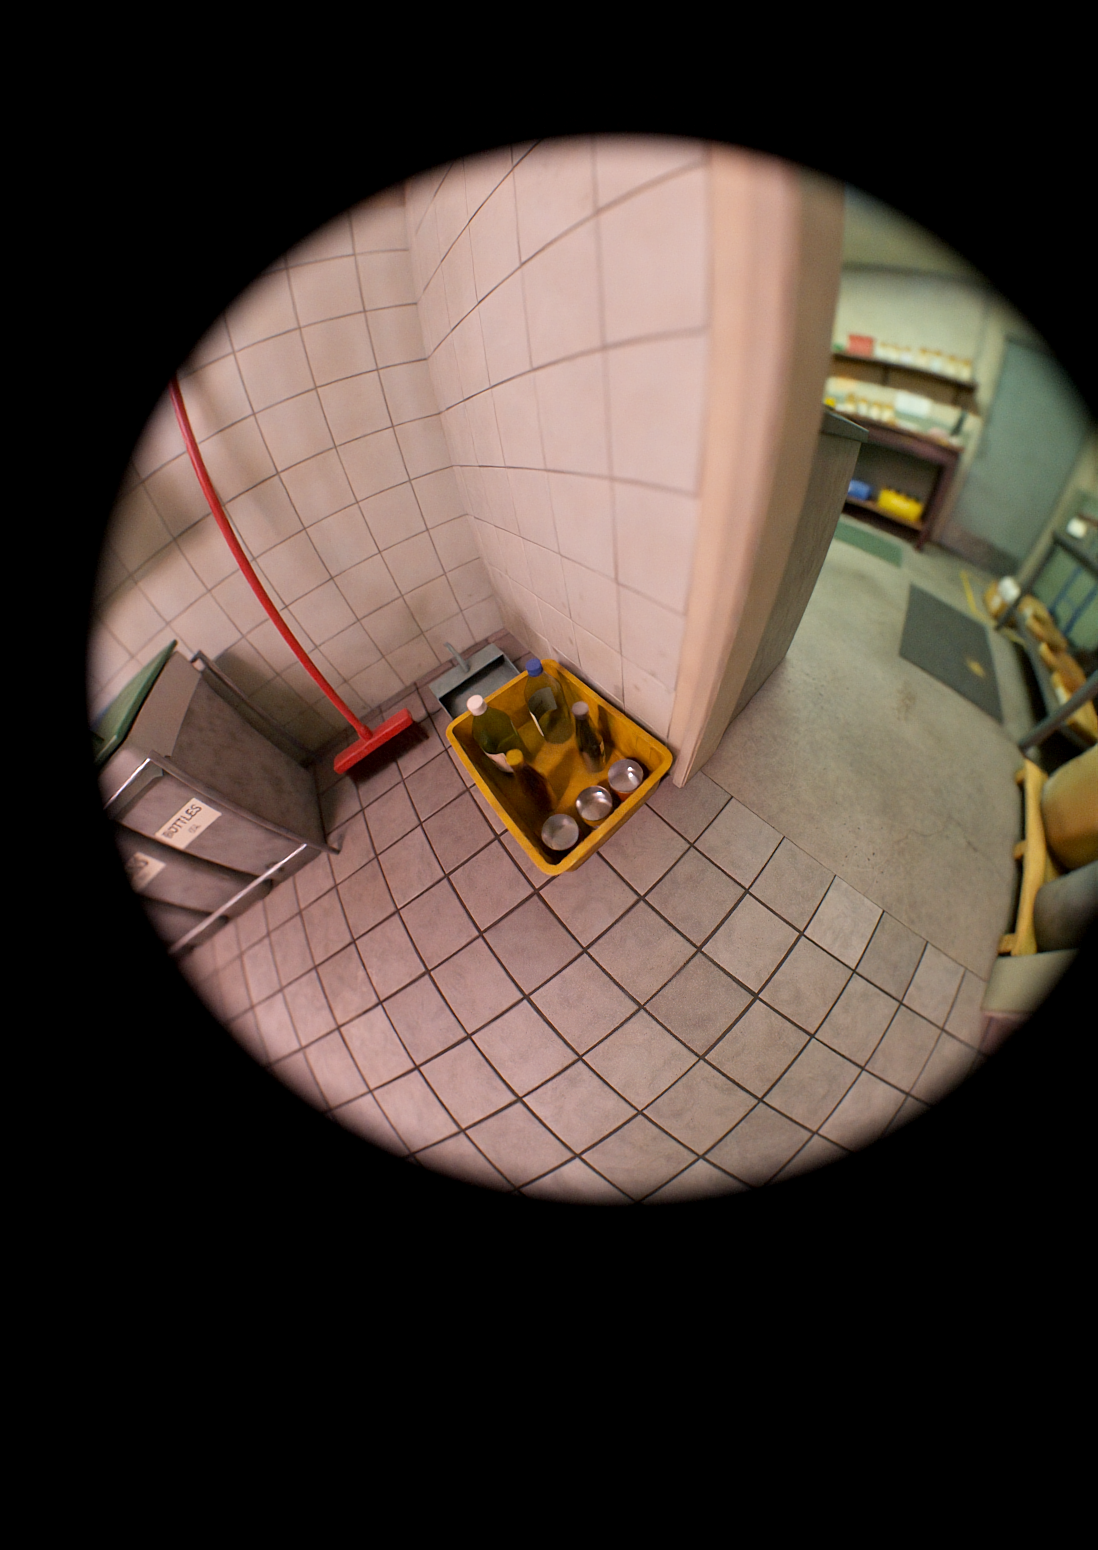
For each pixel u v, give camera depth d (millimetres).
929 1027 205
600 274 158
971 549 1703
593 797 648
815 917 443
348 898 455
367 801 636
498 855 573
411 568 752
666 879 538
